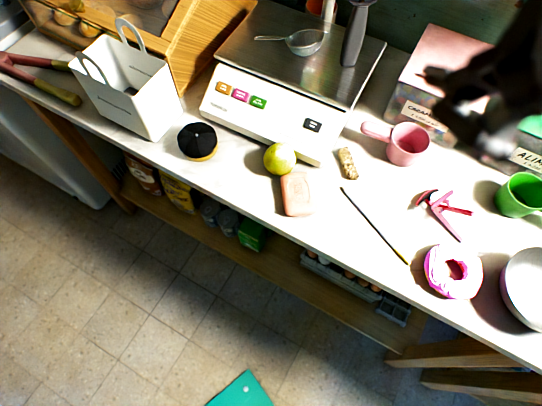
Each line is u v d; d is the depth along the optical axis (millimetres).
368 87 834
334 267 1198
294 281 1283
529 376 782
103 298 1436
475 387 957
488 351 704
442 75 229
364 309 1242
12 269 1483
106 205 1625
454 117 201
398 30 867
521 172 663
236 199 693
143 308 1422
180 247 1541
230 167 726
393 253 649
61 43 882
